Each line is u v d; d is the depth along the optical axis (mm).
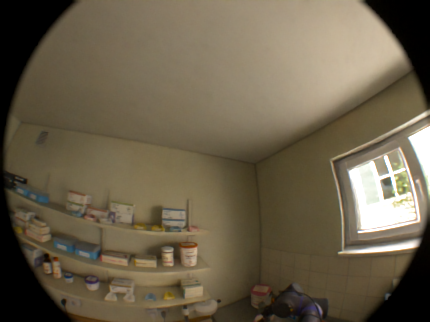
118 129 710
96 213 476
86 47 165
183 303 406
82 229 434
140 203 741
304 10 136
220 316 496
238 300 703
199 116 686
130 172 777
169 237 746
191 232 635
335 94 427
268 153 1170
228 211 1047
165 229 646
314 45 242
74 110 418
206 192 1019
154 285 526
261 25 228
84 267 319
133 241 610
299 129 777
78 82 279
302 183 834
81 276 269
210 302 492
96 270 364
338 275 334
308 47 259
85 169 584
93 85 338
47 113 307
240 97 556
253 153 1169
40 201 219
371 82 252
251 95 541
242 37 279
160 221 763
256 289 701
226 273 799
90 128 625
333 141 628
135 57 301
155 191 827
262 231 1099
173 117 678
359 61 203
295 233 773
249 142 975
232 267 845
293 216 839
